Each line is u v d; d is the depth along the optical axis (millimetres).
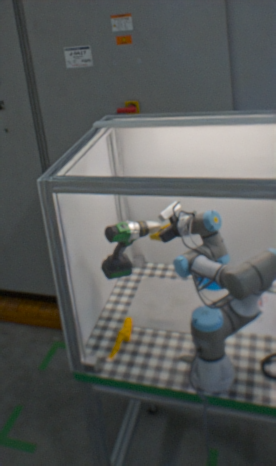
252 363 1458
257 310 1403
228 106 2113
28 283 2789
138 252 2040
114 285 1914
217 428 2060
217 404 1372
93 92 2325
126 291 1872
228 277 1256
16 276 2807
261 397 1342
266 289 1314
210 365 1381
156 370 1483
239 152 1779
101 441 1578
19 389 2407
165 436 2058
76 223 1608
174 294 1809
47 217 1403
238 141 1770
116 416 2184
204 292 1797
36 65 2395
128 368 1506
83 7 2229
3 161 2622
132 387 1461
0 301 2917
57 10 2278
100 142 1739
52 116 2440
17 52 2414
